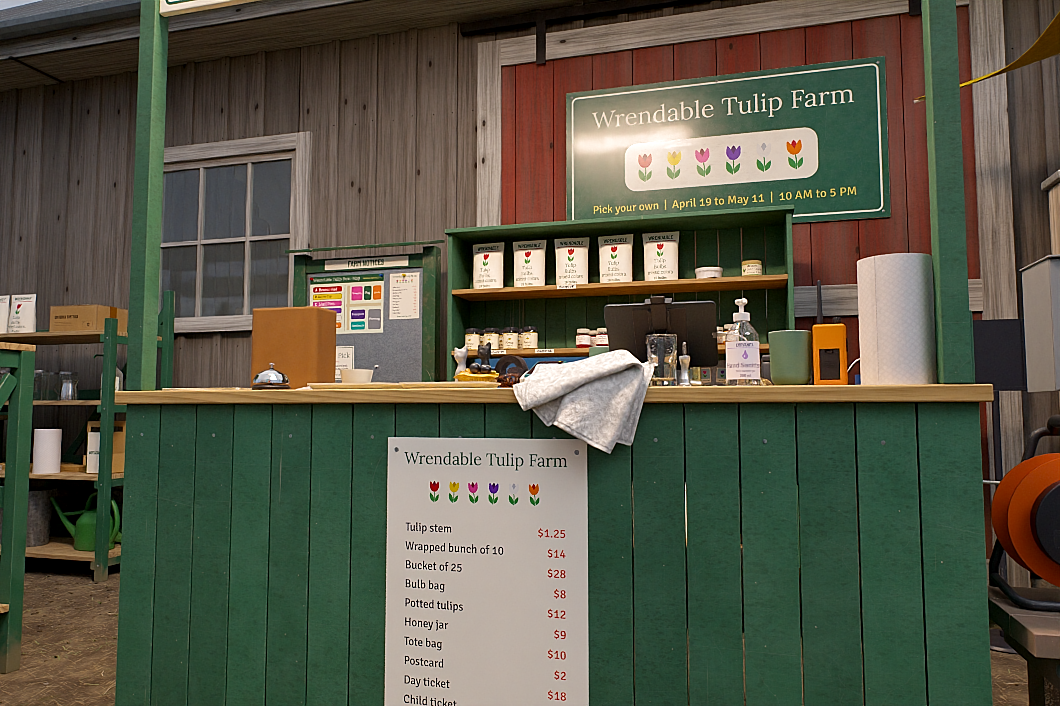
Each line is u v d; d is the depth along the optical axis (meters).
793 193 3.512
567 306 3.532
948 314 1.273
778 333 1.447
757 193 3.557
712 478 1.378
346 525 1.575
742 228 3.337
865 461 1.310
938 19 1.310
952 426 1.276
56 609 3.225
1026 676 2.415
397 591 1.528
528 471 1.470
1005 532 1.465
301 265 3.910
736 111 3.611
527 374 1.544
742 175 3.582
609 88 3.793
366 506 1.565
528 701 1.438
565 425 1.401
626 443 1.403
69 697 2.243
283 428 1.633
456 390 1.507
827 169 3.478
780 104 3.557
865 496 1.306
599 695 1.407
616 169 3.753
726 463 1.373
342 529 1.577
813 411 1.339
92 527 3.907
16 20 4.361
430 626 1.503
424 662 1.501
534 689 1.436
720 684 1.349
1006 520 1.466
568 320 3.526
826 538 1.318
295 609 1.594
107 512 3.777
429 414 1.541
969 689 1.242
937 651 1.259
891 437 1.301
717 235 3.365
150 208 1.759
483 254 3.506
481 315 3.648
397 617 1.524
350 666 1.550
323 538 1.587
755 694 1.332
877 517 1.298
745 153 3.585
